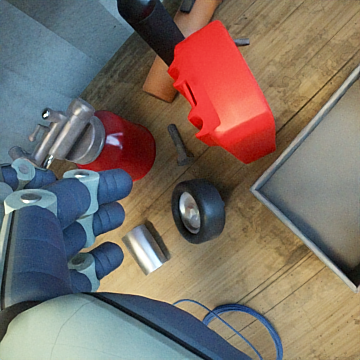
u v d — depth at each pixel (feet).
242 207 0.860
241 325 0.824
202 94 0.485
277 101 0.844
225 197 0.884
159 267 0.951
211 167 0.910
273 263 0.807
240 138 0.482
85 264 0.305
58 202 0.220
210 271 0.880
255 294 0.818
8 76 0.985
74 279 0.281
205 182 0.788
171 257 0.937
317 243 0.754
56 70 1.136
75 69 1.203
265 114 0.445
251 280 0.827
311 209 0.770
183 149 0.915
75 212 0.239
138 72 1.057
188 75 0.504
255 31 0.888
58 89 1.225
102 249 0.334
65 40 1.050
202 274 0.890
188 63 0.502
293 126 0.819
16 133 1.111
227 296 0.851
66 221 0.227
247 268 0.836
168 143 0.979
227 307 0.817
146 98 1.031
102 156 0.790
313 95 0.801
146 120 1.022
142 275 0.974
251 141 0.525
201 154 0.928
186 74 0.508
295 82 0.826
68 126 0.685
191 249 0.912
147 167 0.976
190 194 0.767
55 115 0.637
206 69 0.477
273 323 0.787
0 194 0.278
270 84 0.856
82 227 0.293
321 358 0.718
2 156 1.148
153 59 1.036
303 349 0.742
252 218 0.845
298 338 0.752
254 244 0.835
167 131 0.984
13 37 0.890
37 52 1.006
